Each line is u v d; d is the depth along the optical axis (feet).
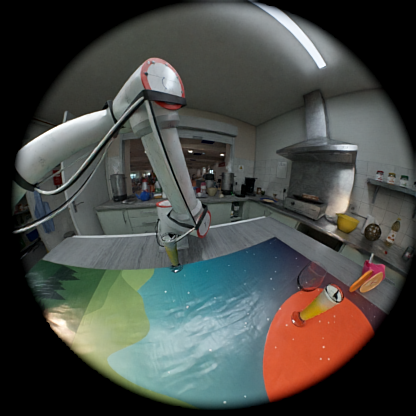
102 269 0.691
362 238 0.947
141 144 11.225
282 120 3.879
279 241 1.651
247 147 6.234
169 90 0.354
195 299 0.718
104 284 0.537
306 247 1.373
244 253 1.407
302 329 0.292
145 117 0.375
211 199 4.256
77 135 0.206
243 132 5.776
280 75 1.449
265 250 1.445
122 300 0.488
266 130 5.160
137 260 1.049
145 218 3.510
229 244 1.631
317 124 1.955
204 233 1.255
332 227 1.744
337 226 1.755
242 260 1.267
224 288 0.858
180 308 0.605
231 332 0.423
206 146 15.018
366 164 0.999
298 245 1.467
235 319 0.533
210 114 4.691
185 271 1.047
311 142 2.229
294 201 2.899
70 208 1.333
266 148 5.531
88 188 2.278
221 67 1.613
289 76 1.341
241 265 1.179
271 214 3.723
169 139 0.558
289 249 1.398
